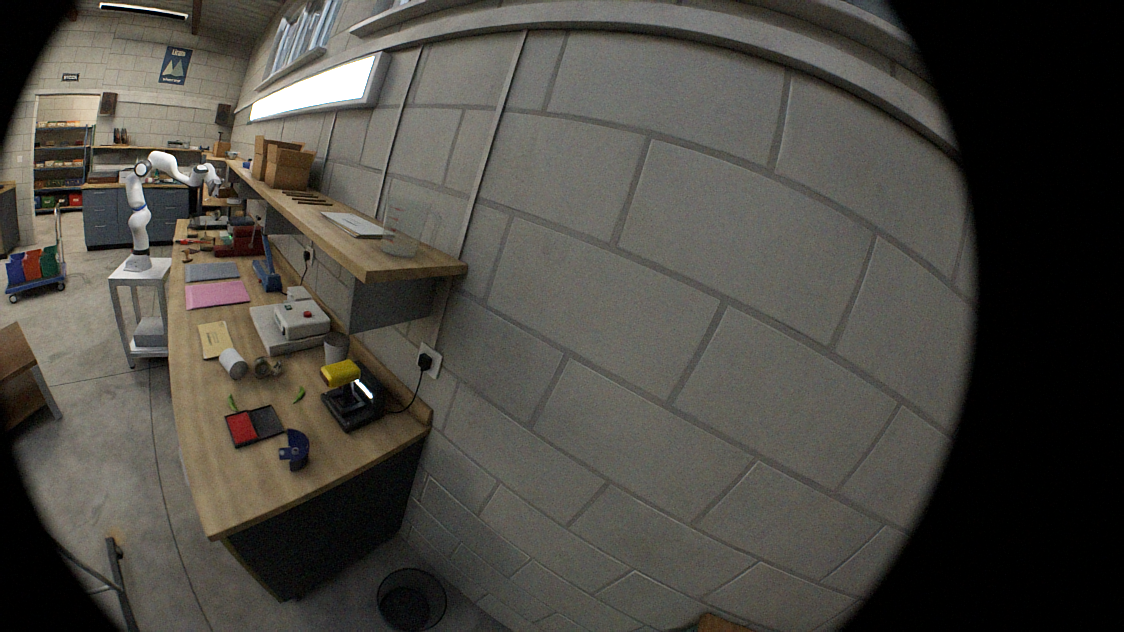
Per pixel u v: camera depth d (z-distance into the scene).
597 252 0.520
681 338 0.439
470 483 0.777
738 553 0.336
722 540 0.366
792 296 0.316
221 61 2.612
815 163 0.264
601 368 0.533
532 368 0.623
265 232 0.988
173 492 0.756
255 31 2.588
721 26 0.286
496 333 0.670
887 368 0.192
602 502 0.537
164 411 1.089
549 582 0.635
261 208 1.859
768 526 0.307
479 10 0.599
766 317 0.348
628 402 0.502
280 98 1.441
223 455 0.480
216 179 1.417
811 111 0.247
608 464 0.529
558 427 0.595
